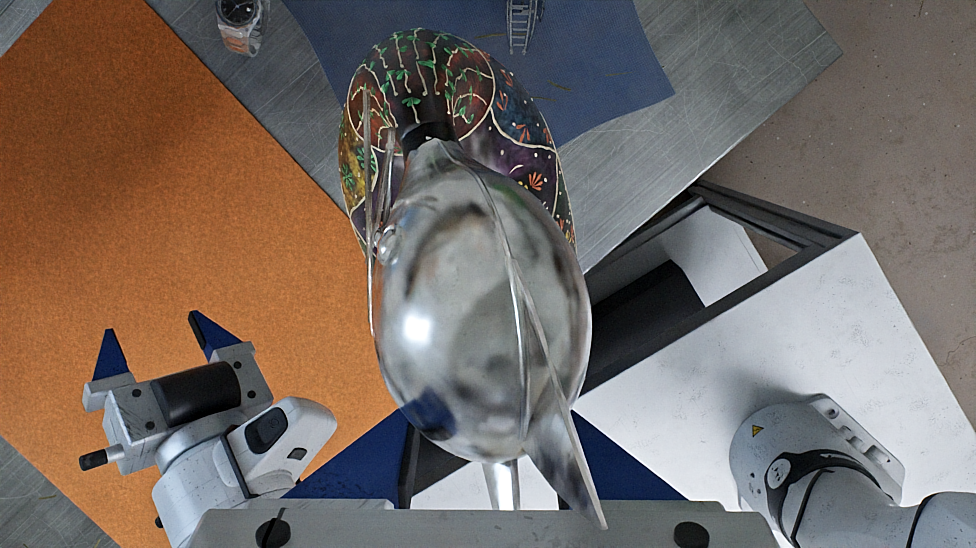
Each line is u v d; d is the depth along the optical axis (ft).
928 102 5.131
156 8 2.342
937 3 5.000
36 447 2.652
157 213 2.461
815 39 2.284
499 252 0.513
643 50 2.305
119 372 1.743
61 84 2.388
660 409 3.093
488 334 0.501
